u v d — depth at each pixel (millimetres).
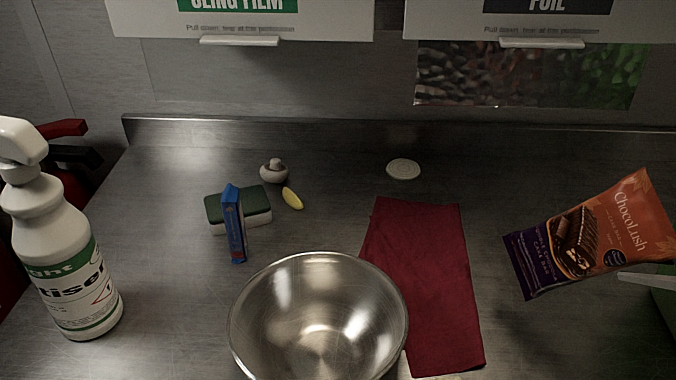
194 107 950
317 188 873
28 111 982
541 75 625
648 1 547
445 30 582
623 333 638
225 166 927
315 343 631
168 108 955
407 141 936
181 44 875
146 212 830
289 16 577
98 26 866
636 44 594
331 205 838
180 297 691
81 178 1071
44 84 943
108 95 948
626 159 925
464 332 632
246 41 580
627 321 652
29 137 489
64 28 873
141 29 599
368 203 841
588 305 673
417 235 777
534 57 612
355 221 807
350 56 866
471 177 892
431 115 924
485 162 927
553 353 617
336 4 565
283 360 611
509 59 616
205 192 868
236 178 898
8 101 971
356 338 631
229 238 713
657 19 557
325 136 942
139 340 638
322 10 570
